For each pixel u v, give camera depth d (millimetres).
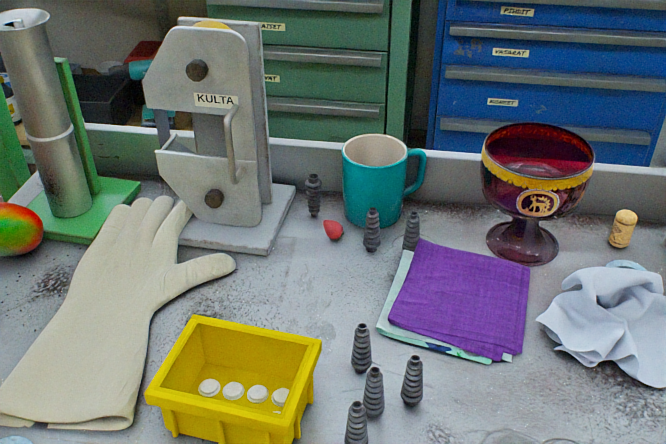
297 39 1905
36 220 798
